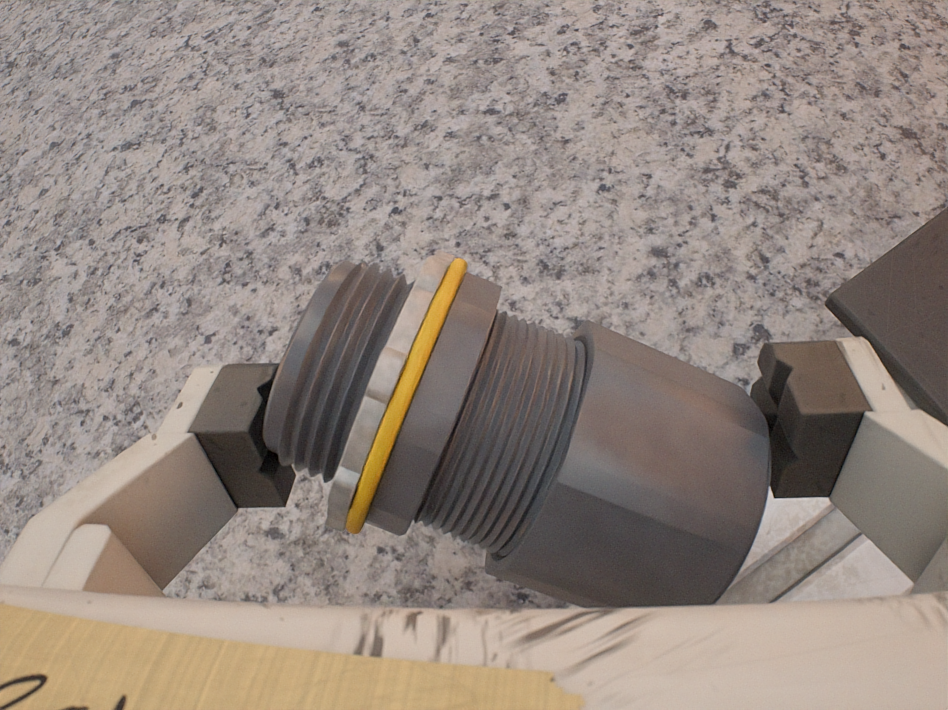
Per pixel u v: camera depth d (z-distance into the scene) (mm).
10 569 71
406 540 188
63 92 300
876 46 228
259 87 273
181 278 239
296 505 197
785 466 85
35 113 298
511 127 240
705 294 201
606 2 258
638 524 78
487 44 259
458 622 54
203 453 90
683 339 197
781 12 242
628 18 253
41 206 270
